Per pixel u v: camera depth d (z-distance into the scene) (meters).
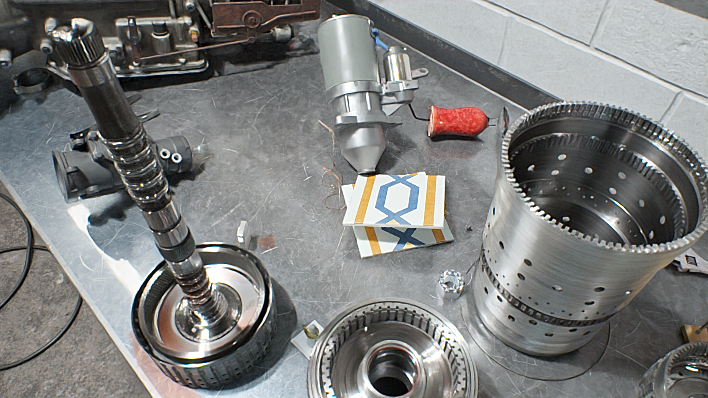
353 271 0.992
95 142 0.986
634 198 0.799
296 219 1.076
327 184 1.141
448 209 1.093
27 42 1.240
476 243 1.035
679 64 0.986
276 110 1.309
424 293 0.959
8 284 2.002
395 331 0.768
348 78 1.093
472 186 1.136
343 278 0.981
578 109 0.763
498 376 0.856
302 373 0.860
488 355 0.877
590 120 0.771
